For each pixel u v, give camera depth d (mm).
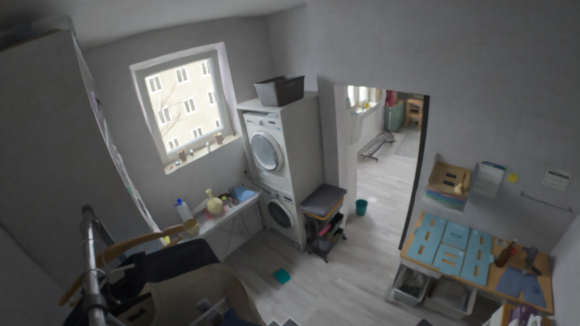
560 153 839
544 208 1023
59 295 352
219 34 1991
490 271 1169
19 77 241
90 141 424
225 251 2830
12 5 261
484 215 1452
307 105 2122
